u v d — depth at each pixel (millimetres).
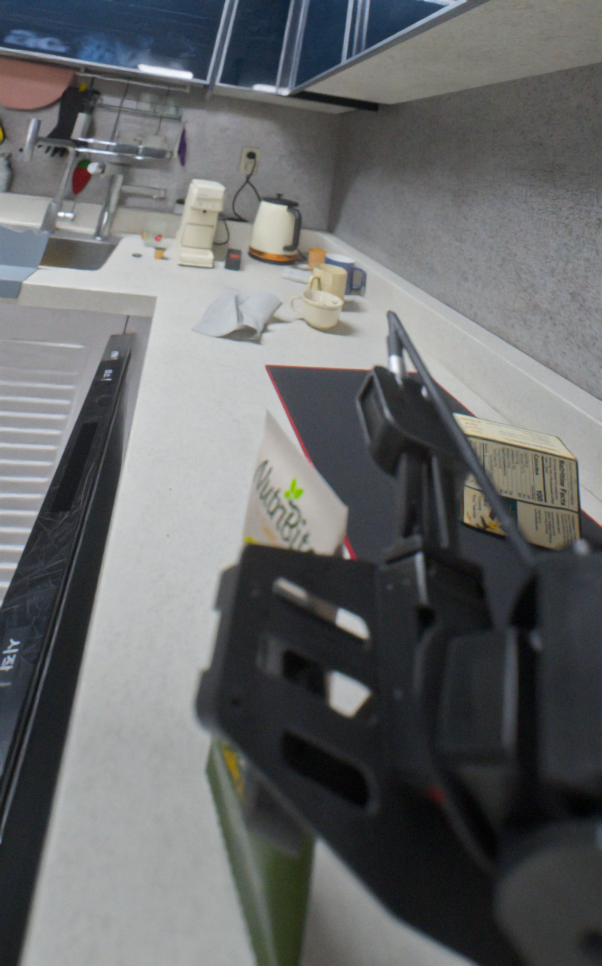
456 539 164
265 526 212
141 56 1225
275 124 1571
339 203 1428
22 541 695
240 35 1300
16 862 243
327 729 126
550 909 83
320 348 688
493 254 713
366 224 1196
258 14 1334
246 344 664
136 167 1439
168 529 327
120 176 1273
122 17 1253
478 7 478
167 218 1349
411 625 138
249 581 149
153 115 1468
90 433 494
